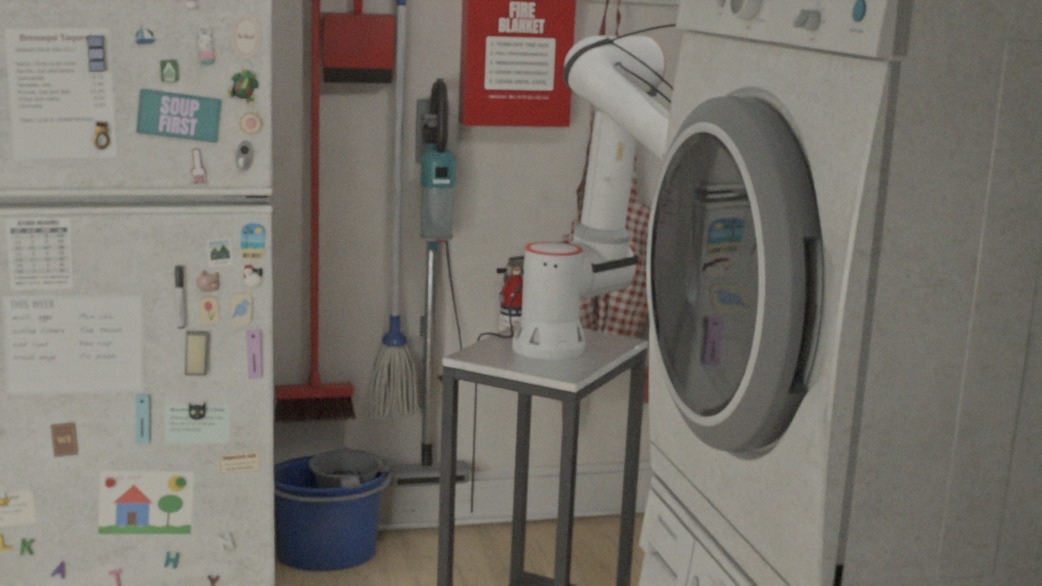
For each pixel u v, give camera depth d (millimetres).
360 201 3565
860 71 1406
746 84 1686
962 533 1538
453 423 2535
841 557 1503
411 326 3692
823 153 1472
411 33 3485
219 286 2708
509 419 3842
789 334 1483
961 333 1468
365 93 3494
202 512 2821
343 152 3519
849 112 1421
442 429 2542
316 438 3704
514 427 3853
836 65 1459
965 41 1377
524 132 3634
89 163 2576
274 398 3642
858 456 1474
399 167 3488
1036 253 1466
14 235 2569
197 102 2599
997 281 1462
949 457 1507
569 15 3501
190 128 2608
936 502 1518
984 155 1418
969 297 1459
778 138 1535
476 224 3666
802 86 1534
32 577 2755
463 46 3490
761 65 1648
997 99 1404
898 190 1401
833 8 1448
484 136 3608
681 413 1775
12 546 2726
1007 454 1526
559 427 3890
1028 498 1552
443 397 2526
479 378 2479
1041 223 1457
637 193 3681
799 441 1524
